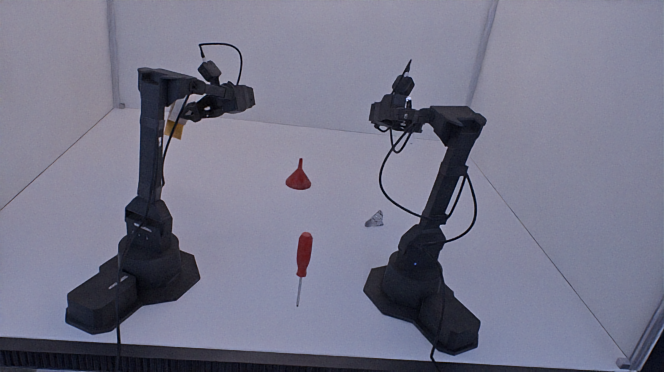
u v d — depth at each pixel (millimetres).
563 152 1366
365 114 2093
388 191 1638
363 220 1441
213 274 1126
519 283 1255
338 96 2051
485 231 1478
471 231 1467
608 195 1164
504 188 1700
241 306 1042
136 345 914
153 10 1862
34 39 1333
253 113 2064
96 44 1763
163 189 1450
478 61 1997
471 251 1365
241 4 1870
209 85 1066
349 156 1867
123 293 957
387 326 1046
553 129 1427
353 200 1547
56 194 1347
